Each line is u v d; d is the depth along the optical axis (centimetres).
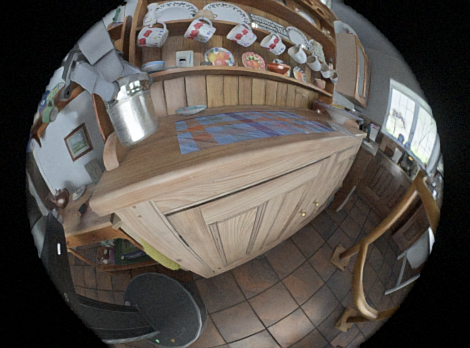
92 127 33.1
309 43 43.9
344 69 59.4
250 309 56.6
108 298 33.8
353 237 89.0
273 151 21.0
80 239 24.5
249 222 41.4
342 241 89.4
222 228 35.8
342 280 58.1
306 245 94.7
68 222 20.8
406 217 45.9
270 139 23.6
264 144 21.6
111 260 52.1
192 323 34.1
